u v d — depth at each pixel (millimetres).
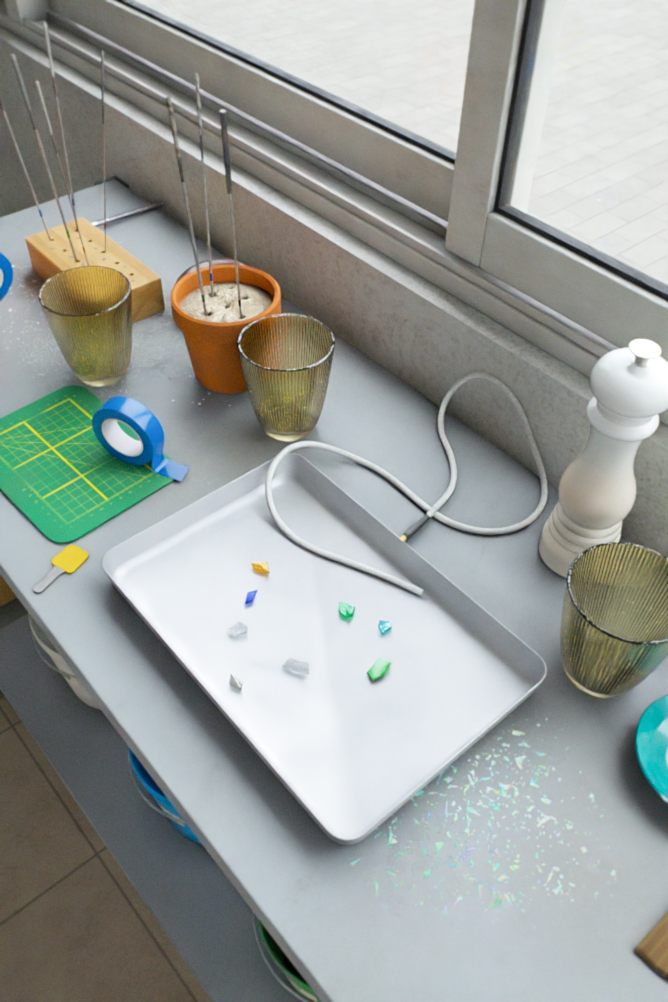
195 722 607
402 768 584
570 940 511
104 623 663
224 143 672
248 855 543
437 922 517
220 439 810
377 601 681
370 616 671
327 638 656
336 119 902
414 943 508
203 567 702
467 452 804
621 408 574
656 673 641
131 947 1293
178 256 1032
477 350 796
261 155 958
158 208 1151
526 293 761
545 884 533
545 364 751
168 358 894
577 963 502
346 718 610
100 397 849
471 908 523
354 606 678
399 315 861
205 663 639
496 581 699
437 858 543
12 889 1348
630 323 689
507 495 766
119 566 695
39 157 1387
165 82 1111
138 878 1229
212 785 575
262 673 634
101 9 1161
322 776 579
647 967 501
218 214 1039
